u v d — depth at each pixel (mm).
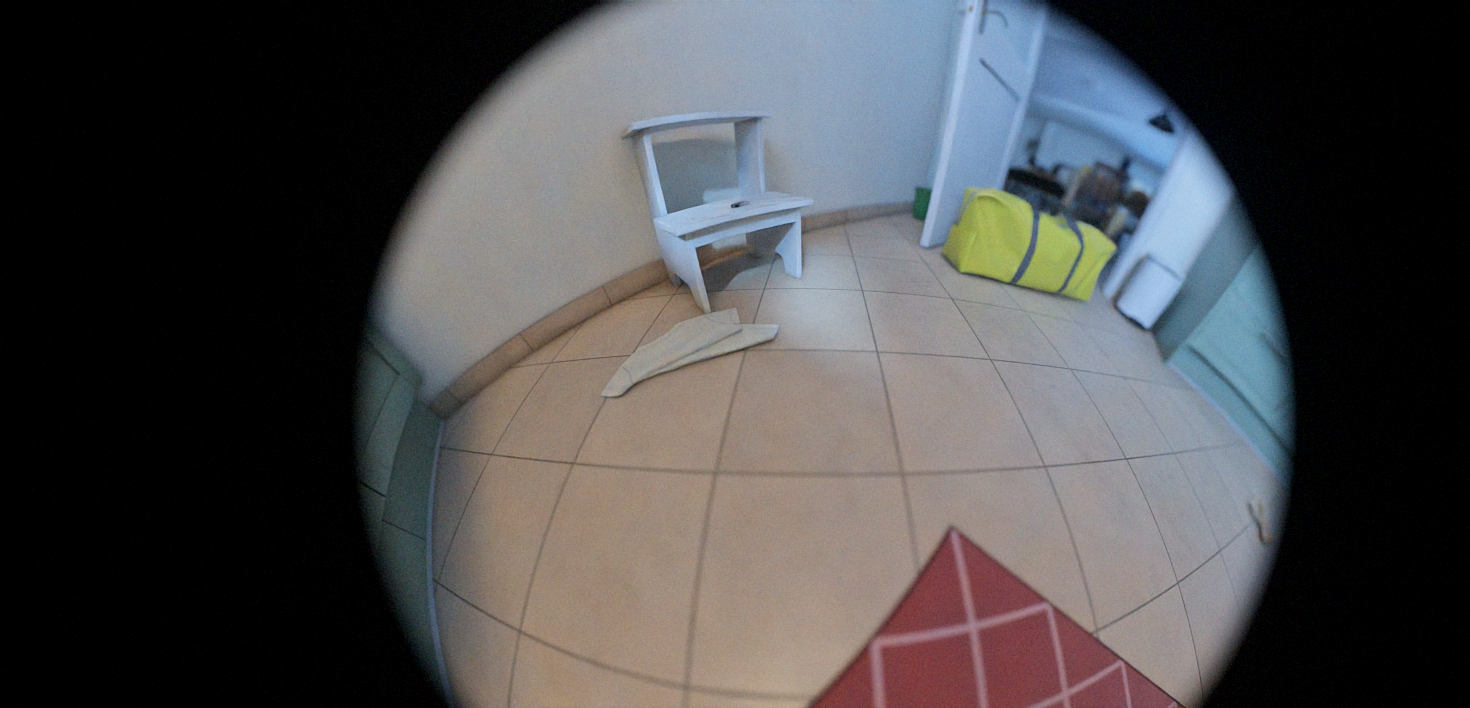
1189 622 219
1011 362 627
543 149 336
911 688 246
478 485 350
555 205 452
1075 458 455
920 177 1465
